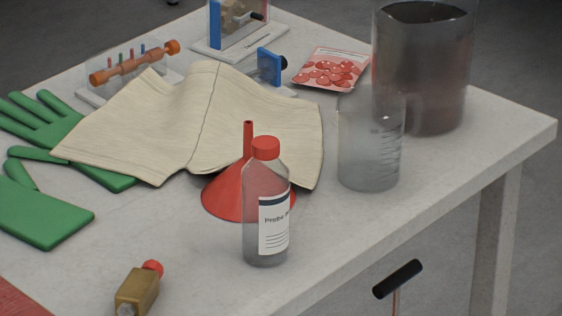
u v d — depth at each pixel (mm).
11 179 1946
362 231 1871
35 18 4263
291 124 2081
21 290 1764
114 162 1973
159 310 1734
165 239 1854
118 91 2127
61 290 1764
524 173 3594
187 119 2044
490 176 2015
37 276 1787
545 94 3918
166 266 1806
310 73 2182
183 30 2327
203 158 2003
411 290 3200
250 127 1875
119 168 1961
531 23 4261
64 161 1989
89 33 4188
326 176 1978
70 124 2063
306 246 1843
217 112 2055
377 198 1934
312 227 1878
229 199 1892
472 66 4043
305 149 2025
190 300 1750
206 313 1730
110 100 2110
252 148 1741
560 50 4125
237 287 1772
